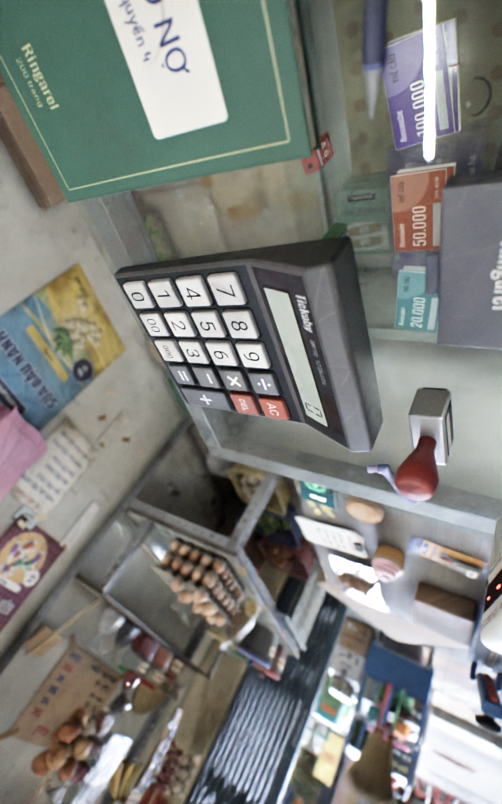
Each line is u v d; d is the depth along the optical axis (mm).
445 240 194
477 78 504
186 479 1991
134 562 1768
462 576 741
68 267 1294
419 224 435
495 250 186
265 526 2024
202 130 217
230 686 2245
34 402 1267
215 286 281
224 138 214
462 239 190
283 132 198
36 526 1336
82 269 1338
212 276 278
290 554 2288
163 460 1827
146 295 328
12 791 1399
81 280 1338
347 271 229
